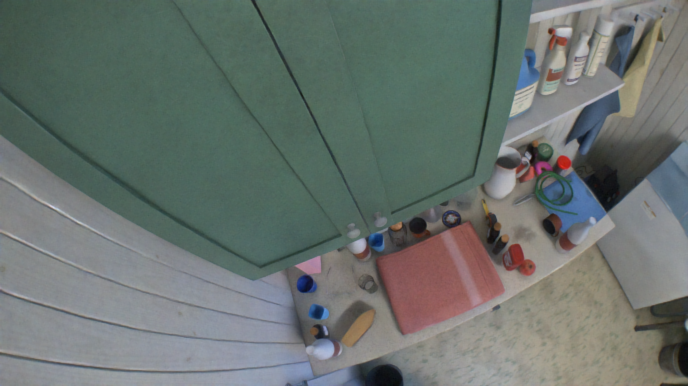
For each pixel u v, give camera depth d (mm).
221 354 590
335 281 1199
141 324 414
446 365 1564
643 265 1085
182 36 245
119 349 338
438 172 632
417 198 704
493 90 446
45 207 303
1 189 227
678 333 952
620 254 1296
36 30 158
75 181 316
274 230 616
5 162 242
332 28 288
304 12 263
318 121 396
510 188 1061
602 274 1455
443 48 357
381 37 321
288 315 1086
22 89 190
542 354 1371
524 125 727
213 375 523
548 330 1437
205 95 312
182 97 302
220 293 721
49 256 285
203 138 362
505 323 1577
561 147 1489
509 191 1075
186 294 584
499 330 1568
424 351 1661
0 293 183
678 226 788
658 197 903
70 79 218
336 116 398
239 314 761
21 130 217
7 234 223
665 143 1038
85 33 191
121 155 328
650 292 1032
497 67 402
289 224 615
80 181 320
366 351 1002
